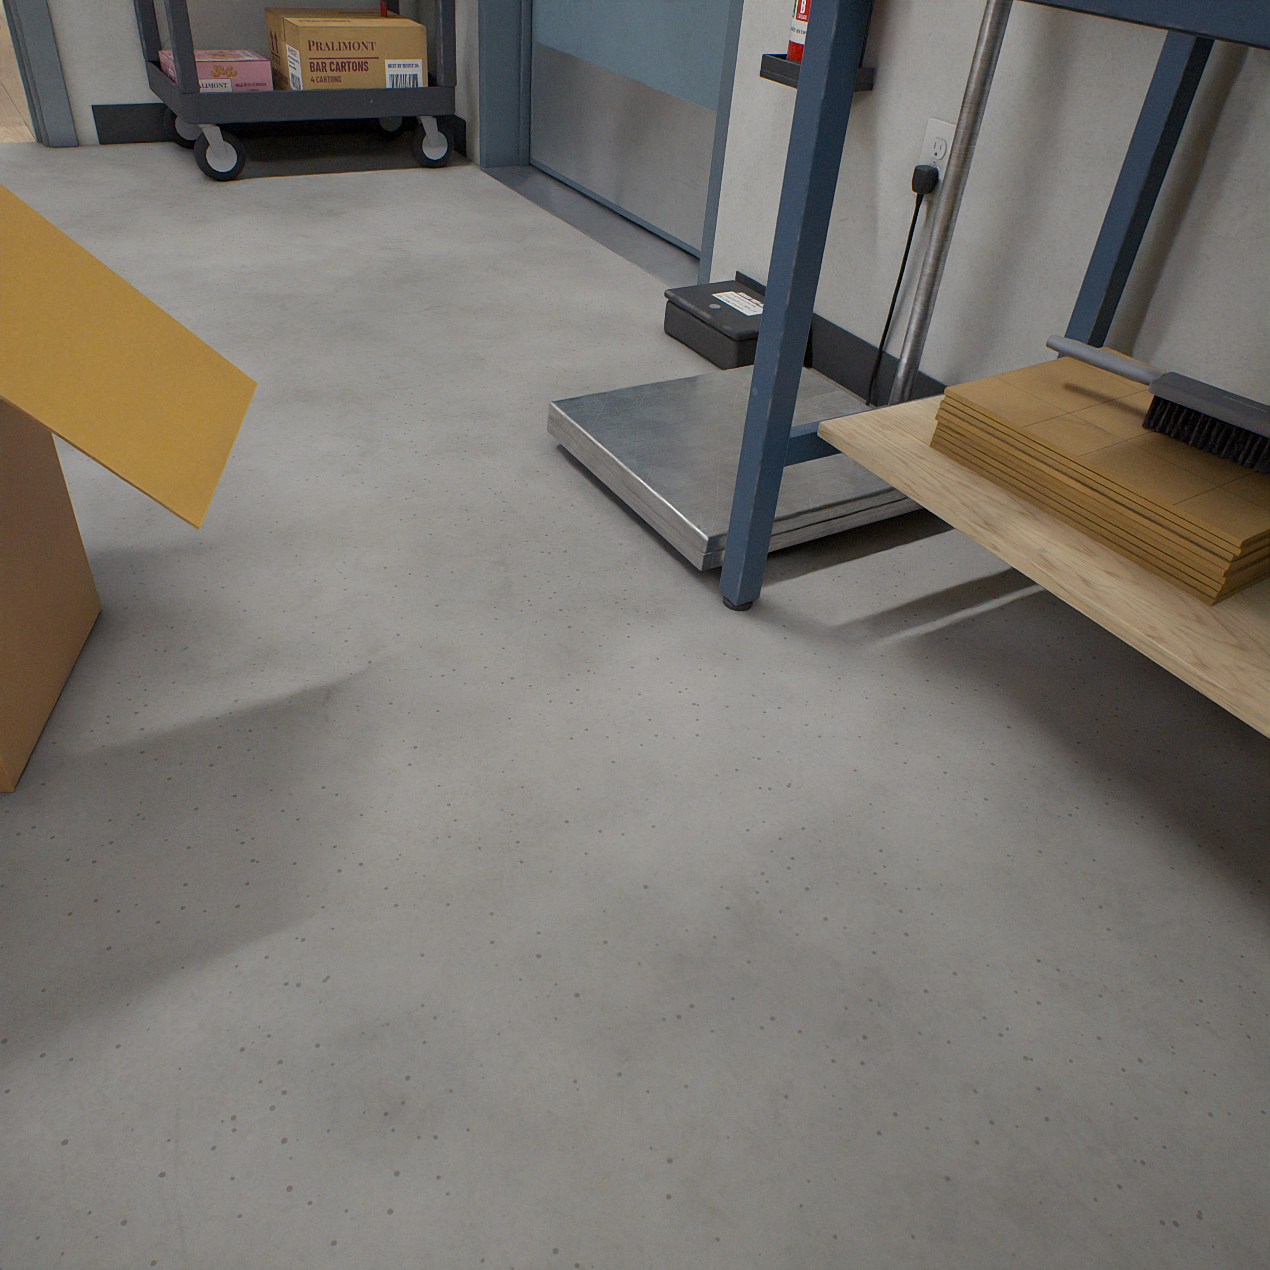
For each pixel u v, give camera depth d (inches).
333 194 105.73
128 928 35.66
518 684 47.46
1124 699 50.12
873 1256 29.17
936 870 40.61
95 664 46.26
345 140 123.48
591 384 74.06
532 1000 34.70
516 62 113.35
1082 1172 31.54
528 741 44.54
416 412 68.38
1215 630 37.24
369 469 61.95
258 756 42.58
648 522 57.54
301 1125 30.80
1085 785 45.12
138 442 34.54
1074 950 38.09
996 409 44.28
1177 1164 31.98
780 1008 35.20
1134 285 56.01
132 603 49.94
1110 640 53.96
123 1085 31.33
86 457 60.45
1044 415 44.18
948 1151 31.73
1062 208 58.44
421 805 41.17
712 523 54.16
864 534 60.51
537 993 34.92
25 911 35.88
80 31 107.28
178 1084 31.49
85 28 107.35
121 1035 32.58
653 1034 34.06
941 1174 31.15
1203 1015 36.31
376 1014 33.84
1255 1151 32.51
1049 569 39.65
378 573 53.53
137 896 36.73
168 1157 29.78
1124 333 57.23
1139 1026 35.76
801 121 39.96
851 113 69.80
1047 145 58.21
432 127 113.68
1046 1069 34.18
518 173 117.24
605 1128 31.45
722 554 54.32
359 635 49.37
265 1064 32.20
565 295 87.91
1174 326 54.72
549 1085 32.39
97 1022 32.86
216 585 51.61
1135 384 47.77
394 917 36.88
